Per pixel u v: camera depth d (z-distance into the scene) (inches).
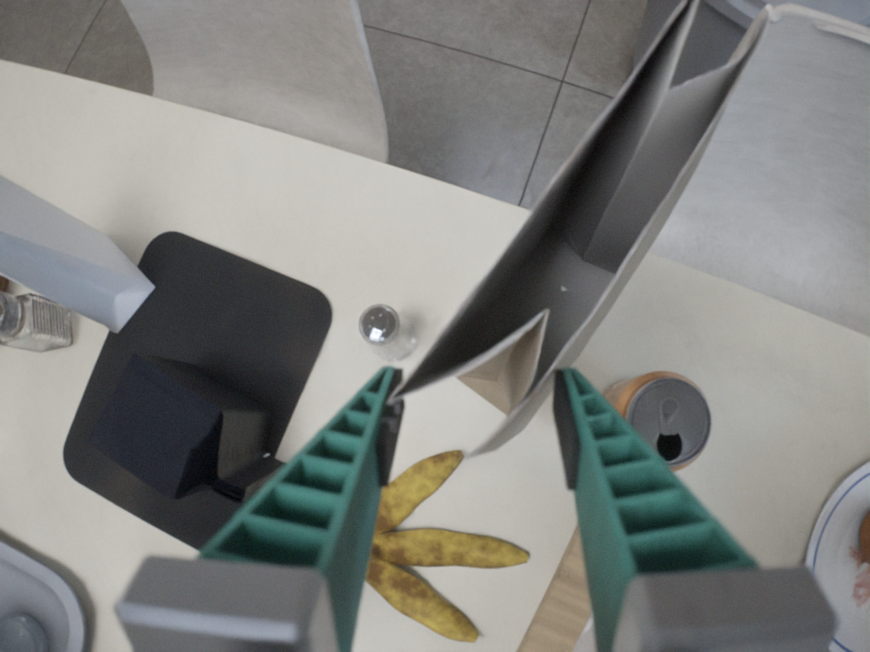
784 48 20.21
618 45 52.65
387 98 53.19
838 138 24.57
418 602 18.47
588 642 16.82
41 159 22.36
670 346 19.65
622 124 8.06
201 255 21.00
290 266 20.90
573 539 18.41
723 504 18.74
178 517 19.65
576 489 4.87
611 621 3.36
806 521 18.42
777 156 27.55
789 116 24.34
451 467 19.23
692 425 14.95
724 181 30.60
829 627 2.46
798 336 19.39
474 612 18.76
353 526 3.94
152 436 15.98
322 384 20.21
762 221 32.10
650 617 2.63
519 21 53.62
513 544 19.02
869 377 18.98
